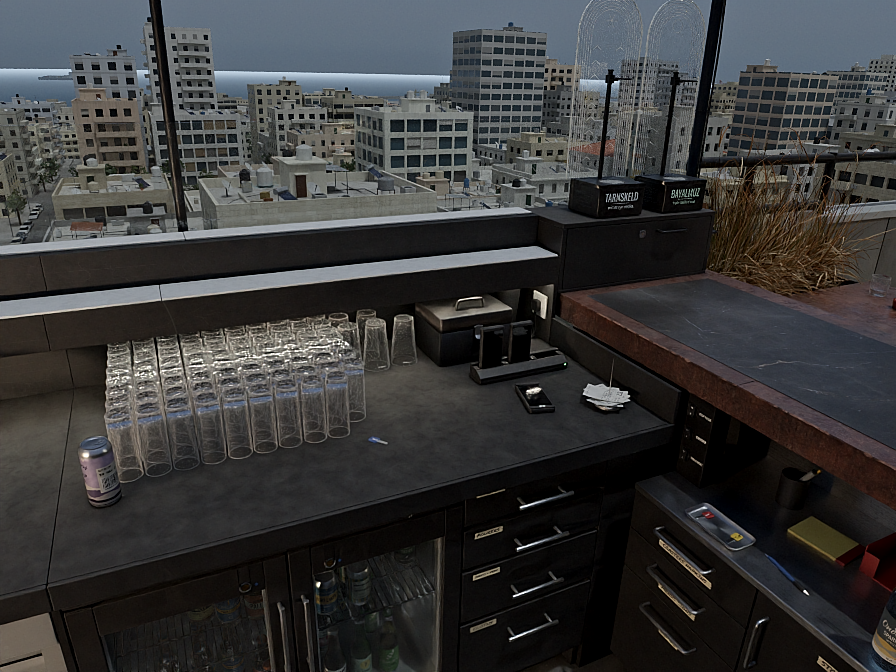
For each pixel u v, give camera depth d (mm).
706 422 1720
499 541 1724
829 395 1557
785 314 2098
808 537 1584
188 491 1456
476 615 1789
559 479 1741
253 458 1588
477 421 1785
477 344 2134
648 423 1795
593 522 1868
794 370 1689
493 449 1653
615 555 1970
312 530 1386
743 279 2717
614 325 2007
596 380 2043
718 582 1571
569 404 1889
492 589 1779
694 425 1762
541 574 1848
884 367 1720
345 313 2206
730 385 1624
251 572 1416
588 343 2096
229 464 1561
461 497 1540
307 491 1469
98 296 1688
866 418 1453
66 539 1295
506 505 1687
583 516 1839
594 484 1810
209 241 1827
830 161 3370
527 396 1890
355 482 1506
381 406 1852
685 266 2469
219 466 1552
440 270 2010
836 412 1477
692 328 1959
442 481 1518
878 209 3681
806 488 1672
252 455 1600
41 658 1417
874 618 1353
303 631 1539
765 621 1434
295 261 1954
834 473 1390
